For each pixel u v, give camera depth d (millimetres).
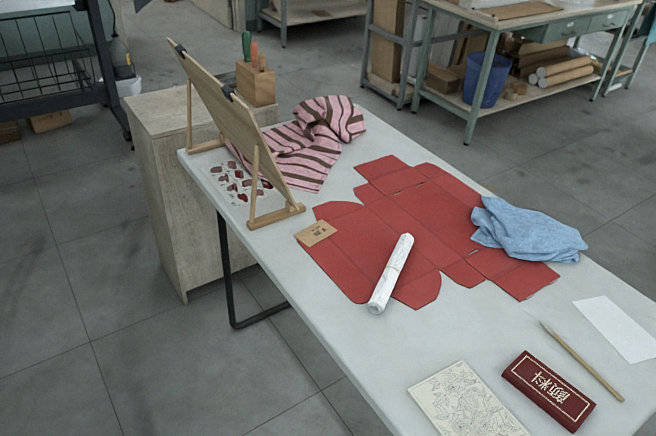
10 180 2437
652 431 1559
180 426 1490
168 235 1671
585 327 941
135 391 1573
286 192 1103
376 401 797
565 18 2829
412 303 963
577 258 1078
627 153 3031
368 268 1033
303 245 1079
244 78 1574
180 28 4395
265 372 1659
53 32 3529
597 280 1048
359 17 4964
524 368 838
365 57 3420
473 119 2858
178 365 1660
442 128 3141
